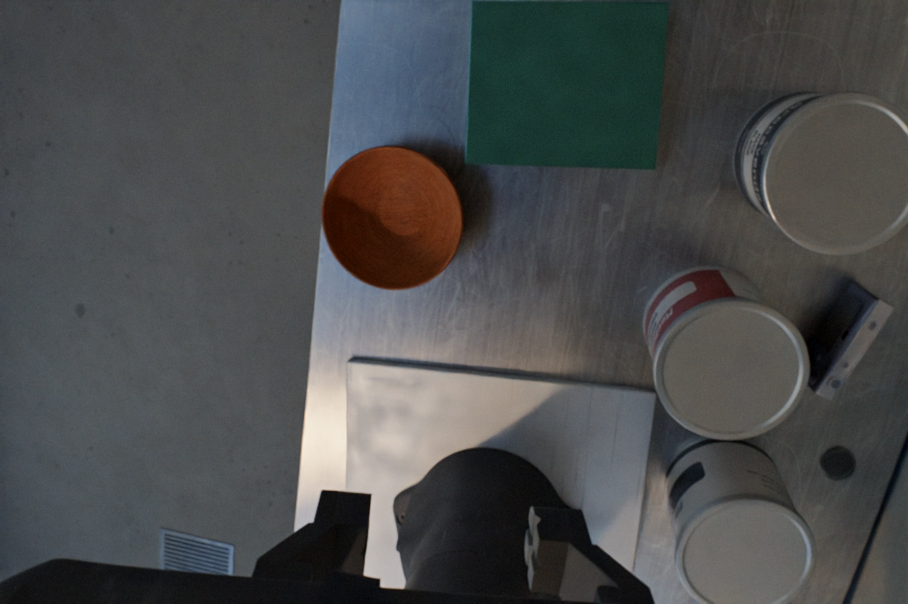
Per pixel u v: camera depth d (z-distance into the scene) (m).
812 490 0.678
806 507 0.684
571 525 0.208
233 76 1.531
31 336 1.793
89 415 1.829
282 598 0.160
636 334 0.664
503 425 0.700
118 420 1.819
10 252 1.737
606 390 0.673
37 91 1.611
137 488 1.867
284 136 1.549
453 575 0.554
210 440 1.791
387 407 0.715
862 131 0.484
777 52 0.581
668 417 0.681
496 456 0.699
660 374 0.552
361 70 0.638
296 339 1.678
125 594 0.156
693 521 0.581
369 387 0.712
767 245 0.624
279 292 1.652
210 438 1.789
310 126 1.534
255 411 1.748
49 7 1.552
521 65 0.586
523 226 0.653
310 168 1.559
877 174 0.490
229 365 1.724
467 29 0.615
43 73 1.597
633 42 0.570
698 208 0.625
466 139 0.604
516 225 0.654
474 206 0.655
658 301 0.623
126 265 1.695
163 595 0.157
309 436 0.749
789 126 0.489
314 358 0.723
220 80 1.538
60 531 1.953
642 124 0.580
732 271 0.625
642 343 0.666
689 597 0.730
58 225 1.695
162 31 1.528
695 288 0.586
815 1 0.565
